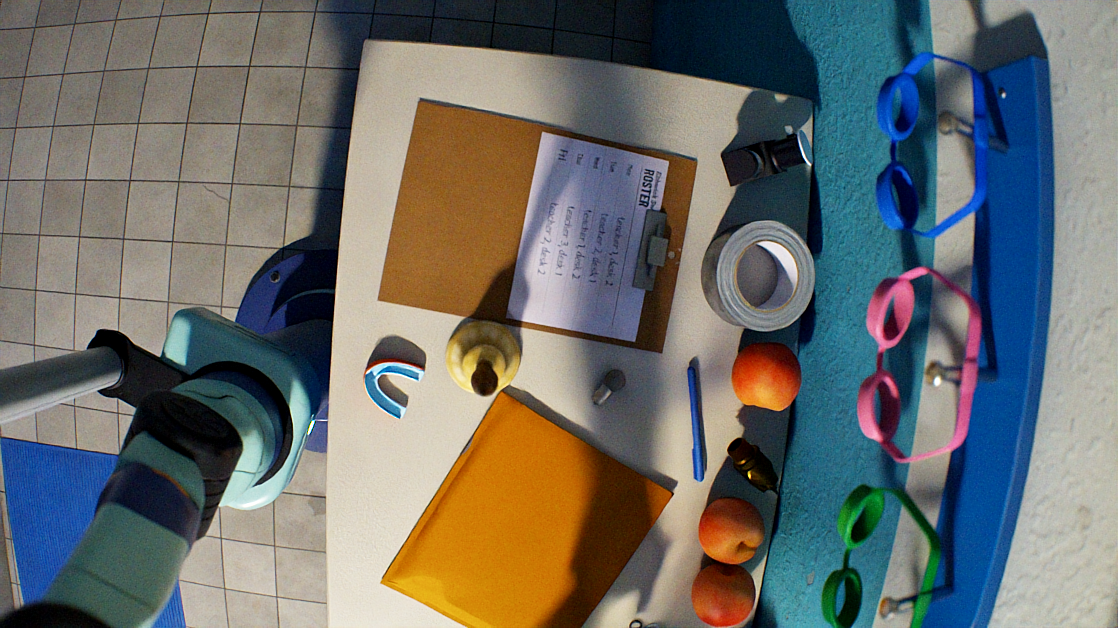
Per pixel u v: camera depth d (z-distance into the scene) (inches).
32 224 56.61
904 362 23.08
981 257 17.89
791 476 31.05
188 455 21.48
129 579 13.61
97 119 56.96
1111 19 12.90
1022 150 15.85
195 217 59.17
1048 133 15.15
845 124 28.09
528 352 29.63
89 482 58.92
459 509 29.26
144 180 58.20
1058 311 15.29
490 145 28.76
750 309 28.66
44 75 55.56
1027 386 15.50
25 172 56.07
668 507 30.87
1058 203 15.32
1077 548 13.40
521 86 28.86
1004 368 16.54
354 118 28.11
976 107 15.76
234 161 59.33
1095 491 13.15
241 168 59.46
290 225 60.42
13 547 57.97
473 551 29.45
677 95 29.72
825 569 26.65
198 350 30.44
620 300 29.82
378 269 28.63
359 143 28.18
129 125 57.55
